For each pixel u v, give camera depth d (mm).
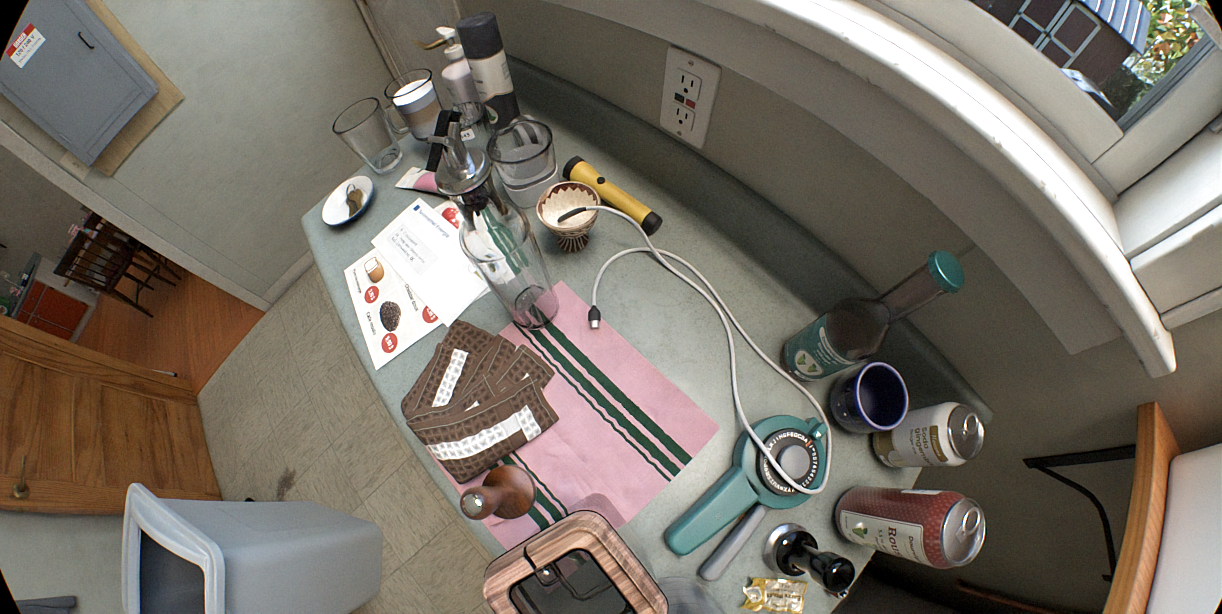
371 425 1186
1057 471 202
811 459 295
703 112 333
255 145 909
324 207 455
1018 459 249
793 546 268
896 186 232
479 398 314
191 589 442
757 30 215
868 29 162
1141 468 80
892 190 237
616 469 334
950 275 164
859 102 199
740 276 421
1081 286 125
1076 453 173
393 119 1362
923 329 295
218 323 1363
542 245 440
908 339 302
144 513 330
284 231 1255
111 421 580
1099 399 140
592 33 354
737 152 347
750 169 351
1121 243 97
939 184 189
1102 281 98
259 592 442
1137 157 79
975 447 218
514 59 499
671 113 366
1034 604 292
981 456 302
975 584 446
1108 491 142
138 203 589
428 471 331
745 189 369
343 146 1252
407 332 392
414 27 690
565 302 407
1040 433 211
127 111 379
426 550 1008
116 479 493
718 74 285
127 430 646
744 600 276
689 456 338
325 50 893
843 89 202
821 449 309
